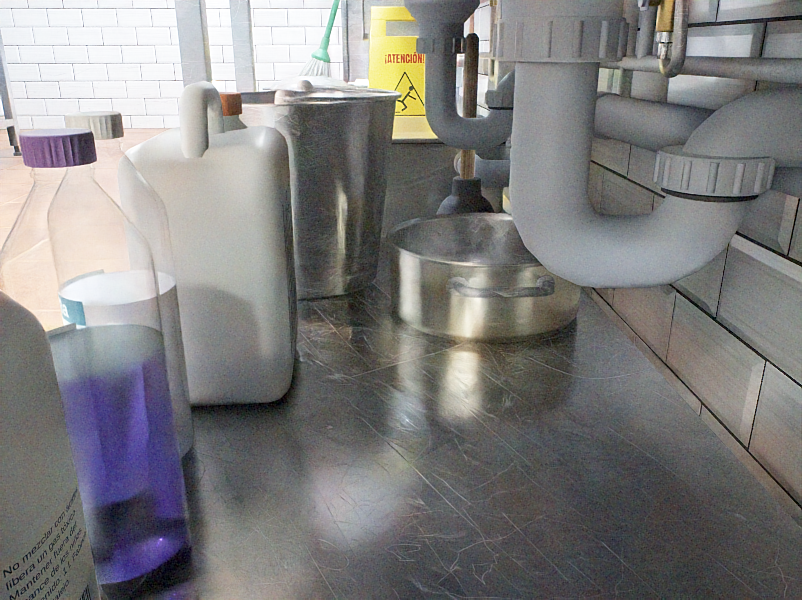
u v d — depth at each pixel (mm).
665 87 865
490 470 526
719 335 739
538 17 299
